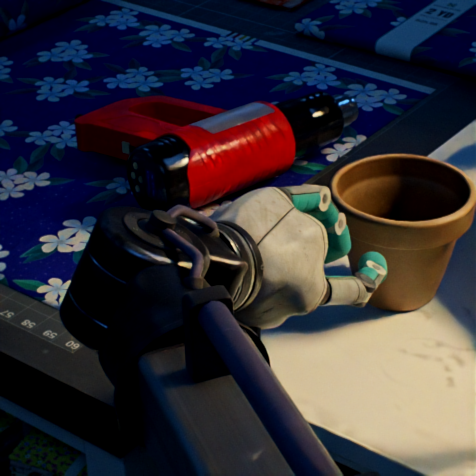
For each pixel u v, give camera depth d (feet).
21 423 4.292
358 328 3.421
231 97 4.804
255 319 2.800
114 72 5.010
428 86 4.850
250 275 2.649
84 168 4.378
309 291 2.780
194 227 2.608
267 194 2.824
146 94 4.842
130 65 5.060
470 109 4.687
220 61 5.072
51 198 4.215
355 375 3.255
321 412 3.138
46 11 5.393
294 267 2.736
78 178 4.321
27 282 3.810
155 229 2.417
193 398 2.039
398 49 5.016
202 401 2.032
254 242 2.688
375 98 4.769
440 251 3.341
